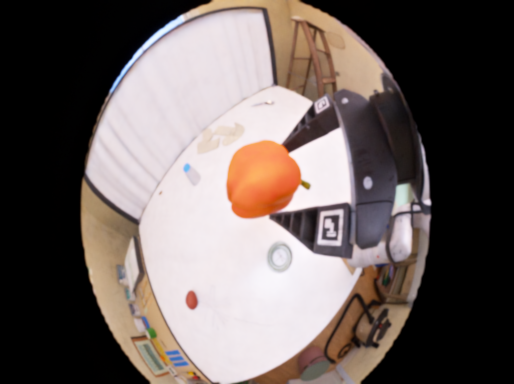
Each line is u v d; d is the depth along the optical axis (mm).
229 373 269
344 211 54
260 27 256
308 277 383
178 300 417
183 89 408
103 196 185
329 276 366
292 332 325
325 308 330
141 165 462
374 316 414
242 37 311
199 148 633
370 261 213
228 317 375
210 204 527
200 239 488
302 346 294
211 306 384
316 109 87
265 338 333
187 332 360
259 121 638
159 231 542
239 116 685
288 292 381
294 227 96
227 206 510
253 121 646
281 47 704
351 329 671
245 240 459
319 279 372
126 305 305
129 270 484
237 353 318
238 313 381
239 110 711
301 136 117
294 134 119
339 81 706
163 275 463
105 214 359
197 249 477
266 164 108
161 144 521
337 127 84
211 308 372
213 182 558
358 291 829
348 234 53
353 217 53
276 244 423
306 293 367
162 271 470
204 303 393
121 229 675
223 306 395
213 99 602
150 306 435
